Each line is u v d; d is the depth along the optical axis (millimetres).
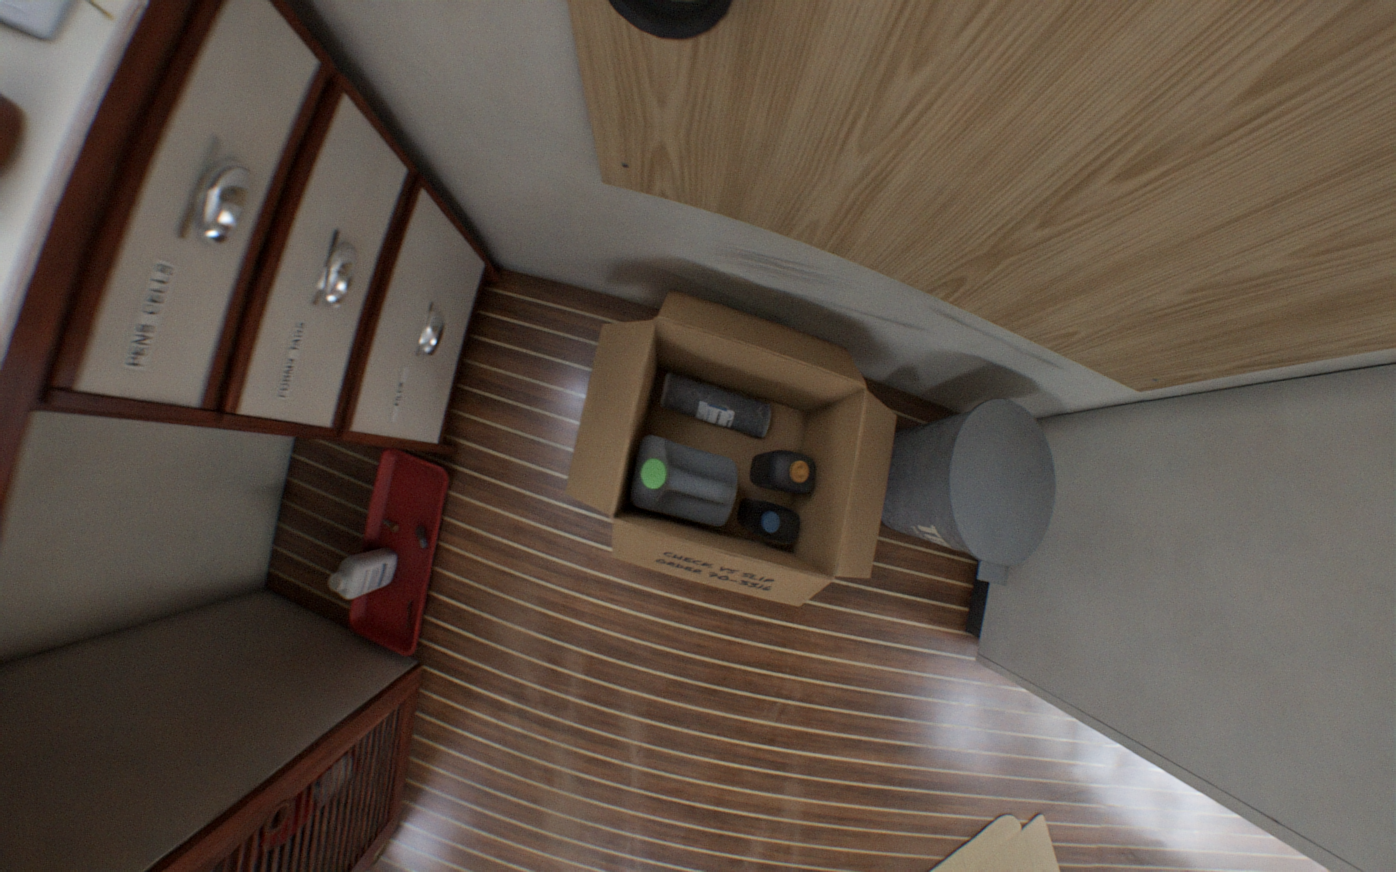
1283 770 340
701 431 975
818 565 726
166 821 362
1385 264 227
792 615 949
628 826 883
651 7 274
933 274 511
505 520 941
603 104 408
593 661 920
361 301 529
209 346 327
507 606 922
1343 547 332
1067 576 703
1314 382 378
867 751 922
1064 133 267
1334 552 339
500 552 933
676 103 385
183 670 560
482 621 916
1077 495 718
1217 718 414
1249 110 193
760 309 848
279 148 352
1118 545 611
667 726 912
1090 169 283
